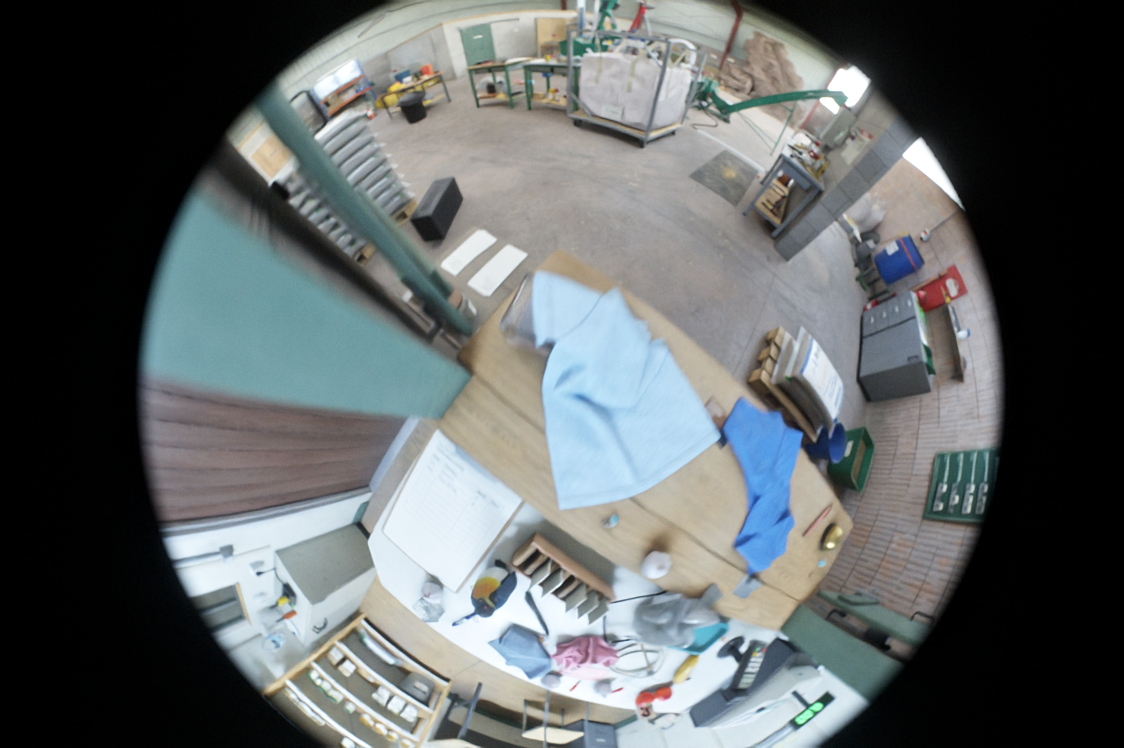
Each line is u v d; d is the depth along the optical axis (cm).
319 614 48.2
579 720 90.4
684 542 37.0
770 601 33.6
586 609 31.6
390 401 24.7
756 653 26.0
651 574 32.7
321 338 12.1
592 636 36.6
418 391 29.0
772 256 157.0
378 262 152.4
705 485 38.5
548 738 53.8
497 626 37.5
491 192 161.6
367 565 96.6
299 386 11.8
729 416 40.0
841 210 73.1
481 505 41.4
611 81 104.7
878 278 138.0
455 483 41.9
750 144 201.2
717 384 41.1
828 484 128.2
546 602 38.9
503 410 40.2
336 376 15.4
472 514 41.1
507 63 111.2
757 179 178.8
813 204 95.6
